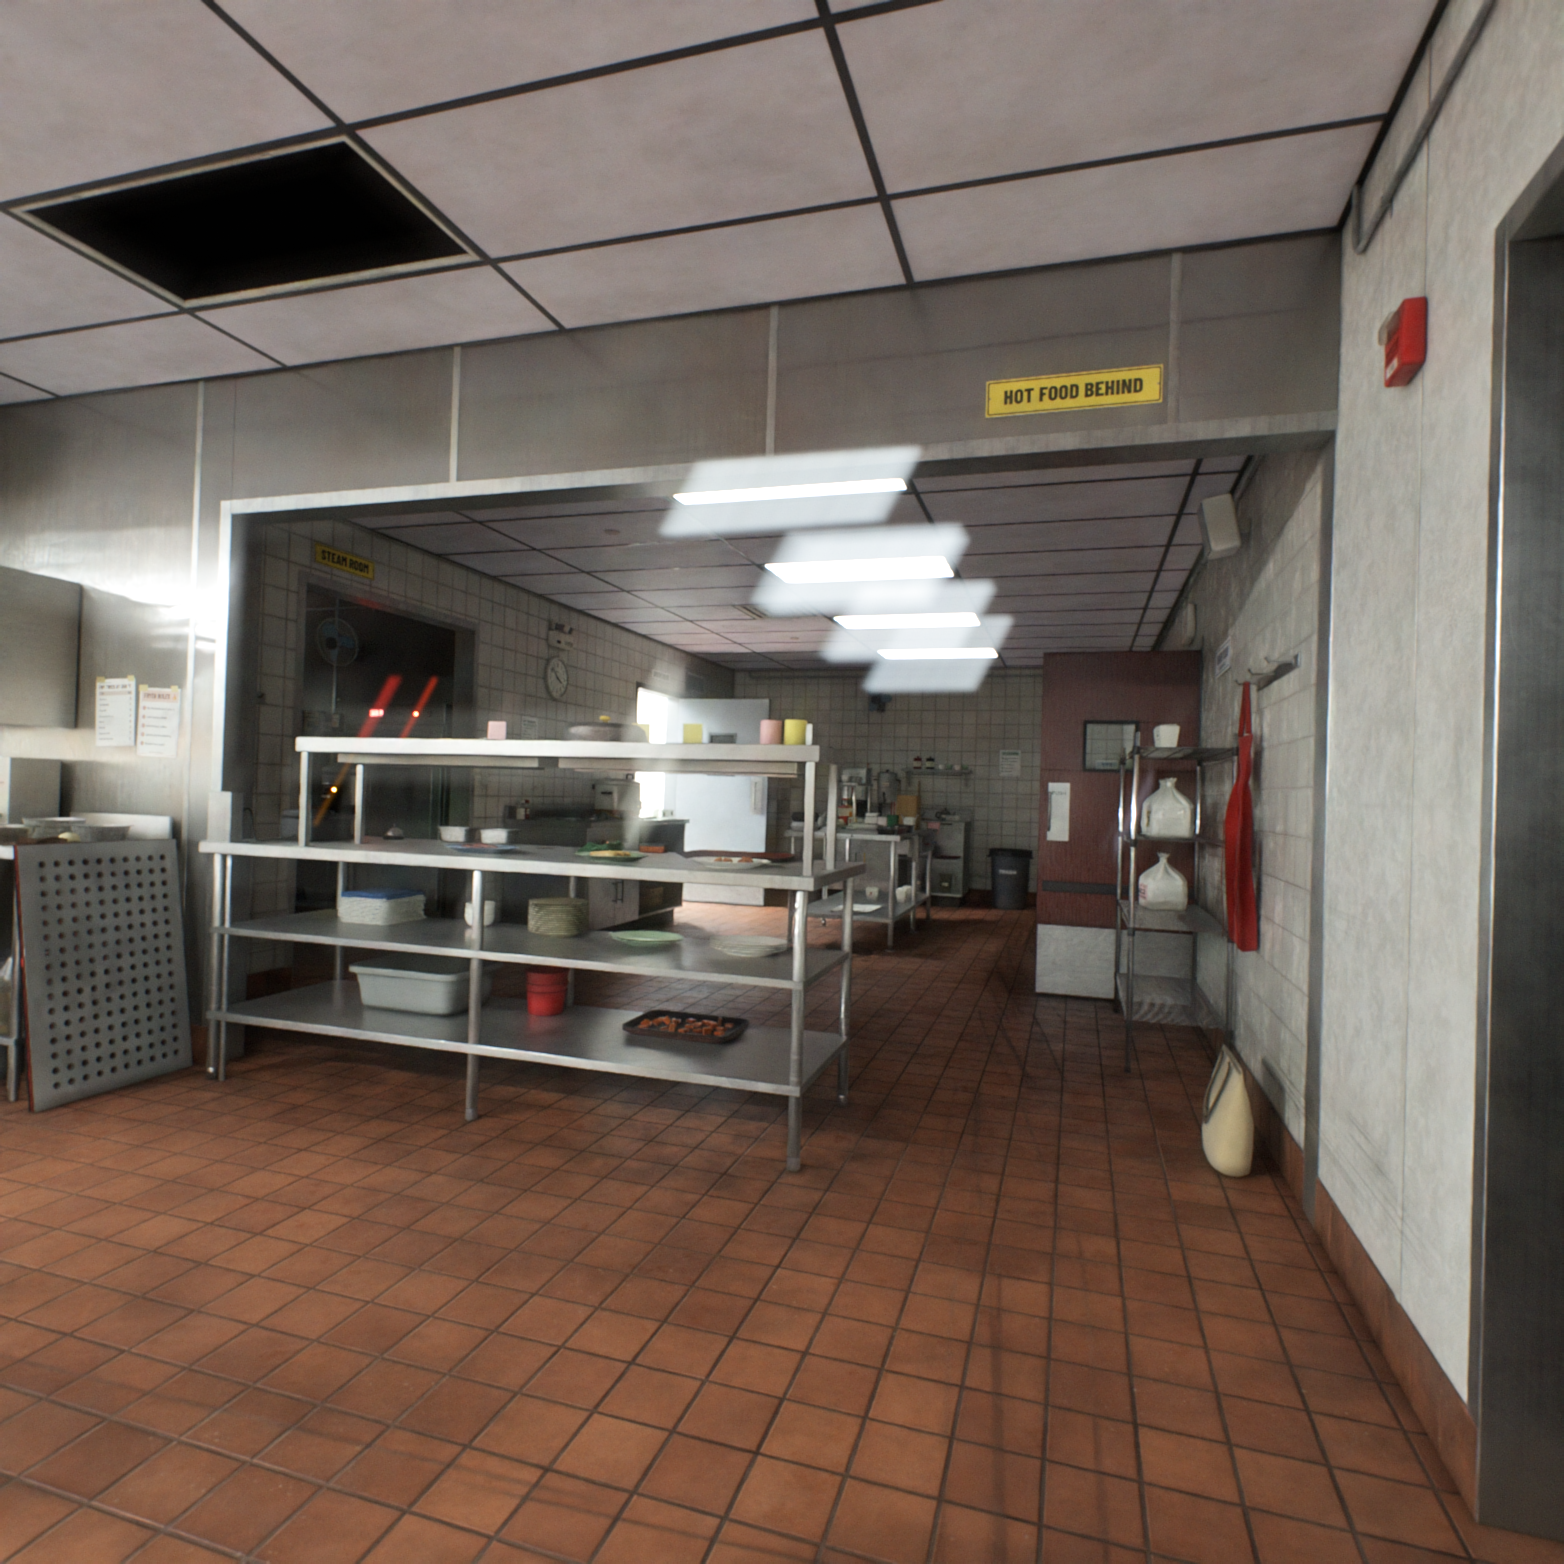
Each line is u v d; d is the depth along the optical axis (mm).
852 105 2213
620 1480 1588
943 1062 4154
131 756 3950
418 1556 1420
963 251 2796
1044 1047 4460
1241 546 4147
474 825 6584
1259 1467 1667
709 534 5411
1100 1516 1541
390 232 2805
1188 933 5405
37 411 4156
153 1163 2819
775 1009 5068
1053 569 5980
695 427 3206
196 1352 1904
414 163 2475
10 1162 2794
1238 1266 2394
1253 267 2695
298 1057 3931
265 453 3765
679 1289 2201
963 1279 2287
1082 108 2202
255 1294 2123
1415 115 2055
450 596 6267
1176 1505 1571
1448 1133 1725
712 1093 3631
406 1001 3654
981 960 6804
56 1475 1560
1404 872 1992
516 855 3389
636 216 2674
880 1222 2578
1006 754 10466
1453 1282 1685
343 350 3564
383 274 3020
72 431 4089
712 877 2966
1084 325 2831
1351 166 2374
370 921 3794
